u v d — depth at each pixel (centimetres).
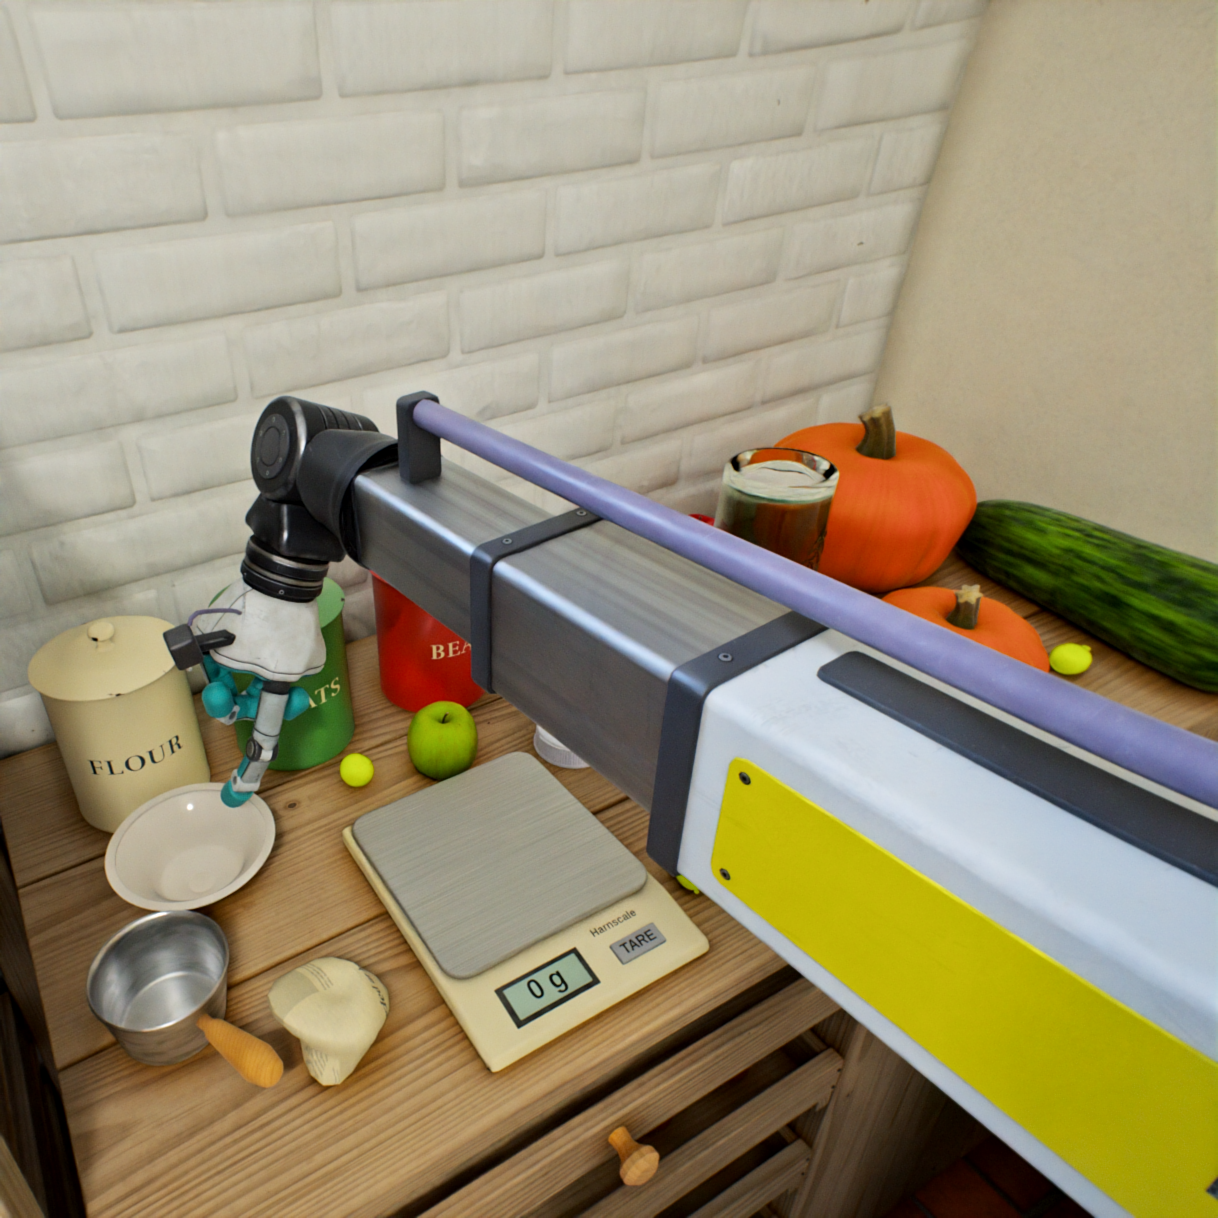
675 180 94.7
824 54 96.7
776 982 86.1
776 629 33.0
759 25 90.9
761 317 110.0
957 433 119.2
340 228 80.4
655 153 92.0
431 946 64.3
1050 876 23.6
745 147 97.3
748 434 119.0
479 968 62.7
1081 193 101.0
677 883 71.6
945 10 101.3
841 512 98.4
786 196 102.9
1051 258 104.6
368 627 103.3
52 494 79.0
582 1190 88.0
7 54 63.7
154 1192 54.7
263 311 80.5
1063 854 24.2
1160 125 95.3
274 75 72.0
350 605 100.5
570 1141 69.6
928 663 27.6
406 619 84.7
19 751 89.5
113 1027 57.3
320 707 81.7
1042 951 23.6
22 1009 99.0
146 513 84.2
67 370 74.9
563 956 64.1
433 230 84.4
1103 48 97.6
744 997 84.9
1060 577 95.5
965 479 101.1
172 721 75.6
